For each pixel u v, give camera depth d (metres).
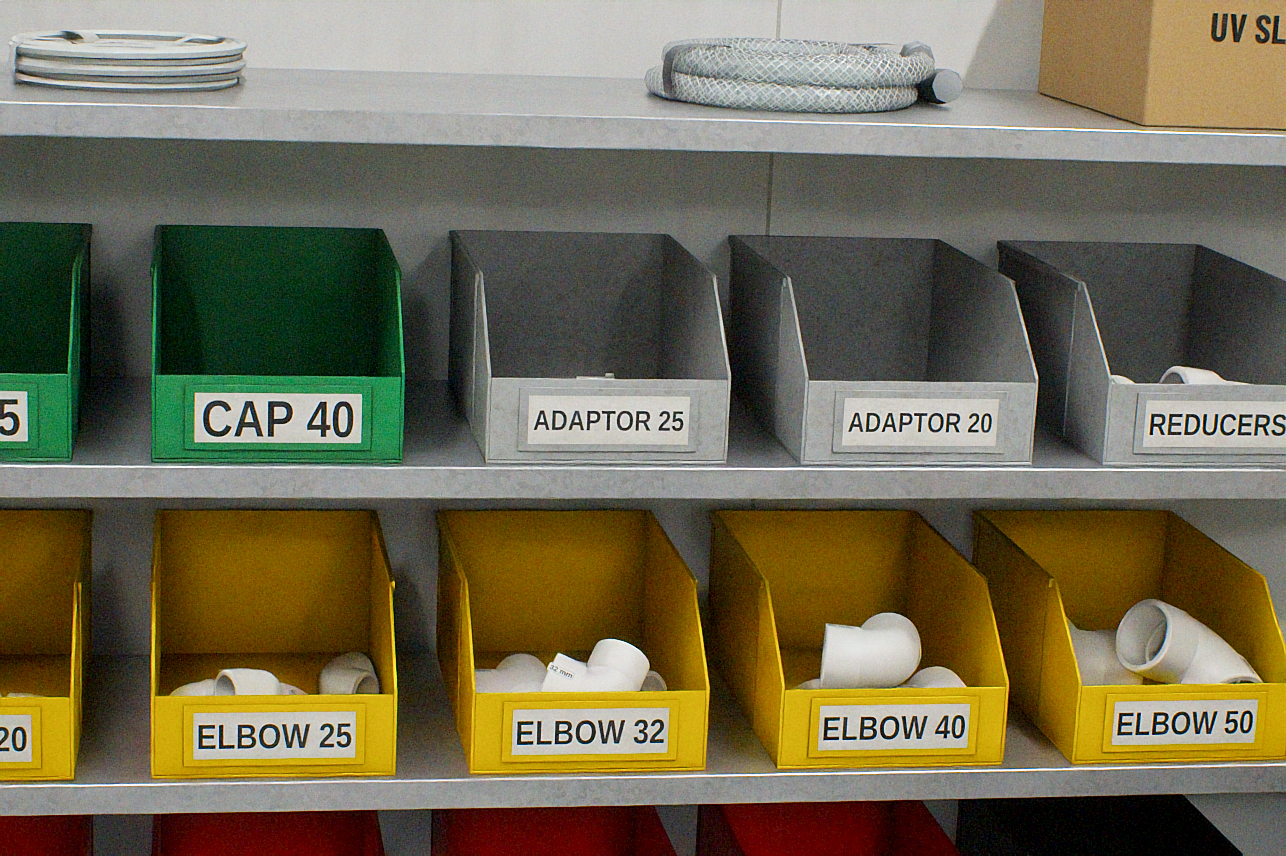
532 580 2.596
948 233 2.607
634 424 2.220
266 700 2.223
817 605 2.652
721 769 2.310
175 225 2.460
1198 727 2.371
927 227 2.602
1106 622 2.709
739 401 2.506
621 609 2.618
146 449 2.208
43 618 2.524
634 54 2.515
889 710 2.317
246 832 2.606
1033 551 2.677
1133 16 2.284
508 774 2.275
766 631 2.361
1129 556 2.696
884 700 2.315
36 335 2.462
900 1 2.546
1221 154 2.244
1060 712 2.393
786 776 2.307
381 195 2.505
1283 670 2.400
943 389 2.261
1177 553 2.664
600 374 2.560
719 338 2.263
